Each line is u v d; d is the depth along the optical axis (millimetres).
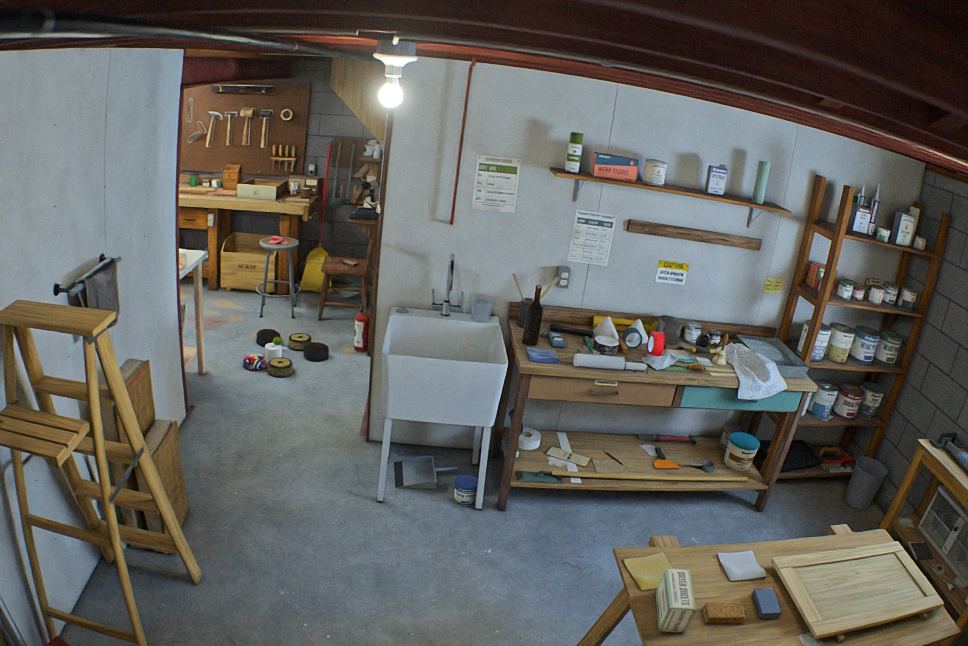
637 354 3154
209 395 3854
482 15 815
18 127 1555
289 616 2308
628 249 3330
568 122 3077
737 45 840
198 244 5908
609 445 3578
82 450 1850
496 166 3139
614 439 3646
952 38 456
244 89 5341
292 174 5706
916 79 472
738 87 1254
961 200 2885
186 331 4675
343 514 3007
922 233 3267
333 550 2747
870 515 3305
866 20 452
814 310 3178
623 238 3307
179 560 2463
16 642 1531
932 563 2514
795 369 3071
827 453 3791
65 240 1999
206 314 5033
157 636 2021
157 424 2532
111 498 1624
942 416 2940
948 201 3007
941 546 2601
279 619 2281
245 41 1186
